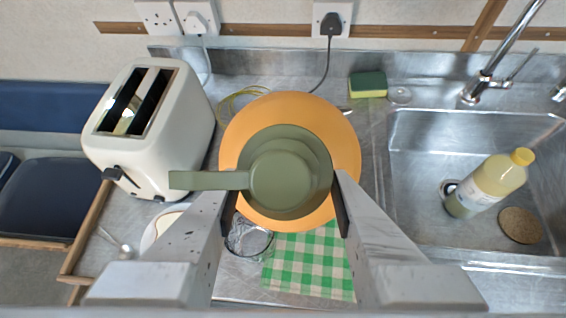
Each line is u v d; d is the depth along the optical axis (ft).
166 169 1.762
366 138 2.300
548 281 1.694
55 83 3.086
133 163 1.630
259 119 0.459
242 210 0.494
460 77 2.543
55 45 2.740
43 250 2.518
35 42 2.733
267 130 0.345
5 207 3.759
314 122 0.450
